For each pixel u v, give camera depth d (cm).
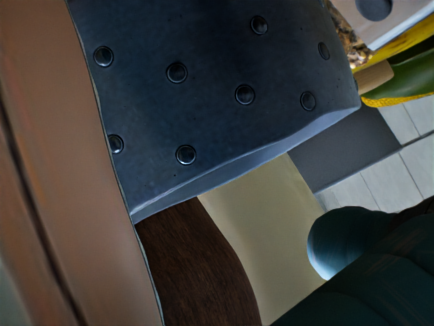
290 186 61.8
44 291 9.9
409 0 16.2
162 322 12.9
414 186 128.6
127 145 21.2
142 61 20.8
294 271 58.7
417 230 8.0
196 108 20.9
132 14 20.7
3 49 10.4
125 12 20.6
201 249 40.8
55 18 11.8
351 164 91.5
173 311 38.2
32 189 10.2
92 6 20.7
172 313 38.2
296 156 90.8
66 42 11.9
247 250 58.6
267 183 60.4
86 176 11.3
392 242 8.0
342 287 7.6
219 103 20.9
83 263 10.6
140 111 21.0
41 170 10.4
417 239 7.8
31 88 10.6
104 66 21.0
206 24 20.9
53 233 10.3
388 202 141.8
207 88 20.9
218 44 21.0
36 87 10.7
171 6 20.7
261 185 60.1
